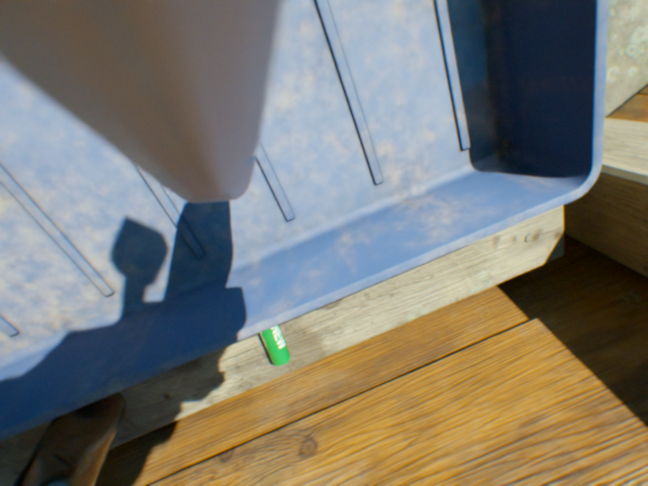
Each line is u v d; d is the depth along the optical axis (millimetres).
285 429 271
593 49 146
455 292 277
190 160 60
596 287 292
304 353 271
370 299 262
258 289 192
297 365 275
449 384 258
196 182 81
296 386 308
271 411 294
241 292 195
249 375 269
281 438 265
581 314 270
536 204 177
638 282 278
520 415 224
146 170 81
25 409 172
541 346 259
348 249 196
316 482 230
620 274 295
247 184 124
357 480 223
